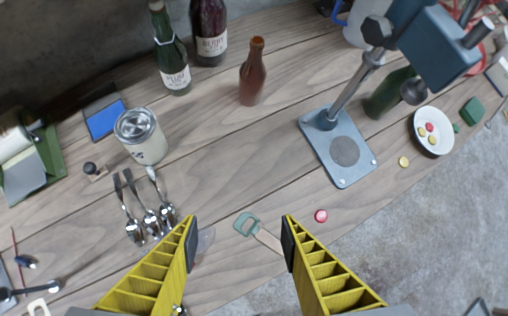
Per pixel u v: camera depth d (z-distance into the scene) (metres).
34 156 0.519
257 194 0.584
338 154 0.610
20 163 0.511
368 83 0.691
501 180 1.593
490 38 0.838
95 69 0.633
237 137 0.618
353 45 0.728
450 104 0.702
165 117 0.620
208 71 0.664
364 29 0.310
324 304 0.081
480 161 1.620
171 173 0.583
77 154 0.578
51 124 0.588
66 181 0.558
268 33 0.714
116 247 0.528
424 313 1.300
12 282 0.475
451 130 0.633
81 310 0.068
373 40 0.306
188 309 0.504
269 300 1.289
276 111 0.646
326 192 0.596
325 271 0.106
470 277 1.373
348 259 1.374
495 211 1.517
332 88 0.676
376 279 1.349
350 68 0.701
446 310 1.307
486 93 0.737
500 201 1.543
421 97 0.335
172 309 0.096
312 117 0.633
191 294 0.514
